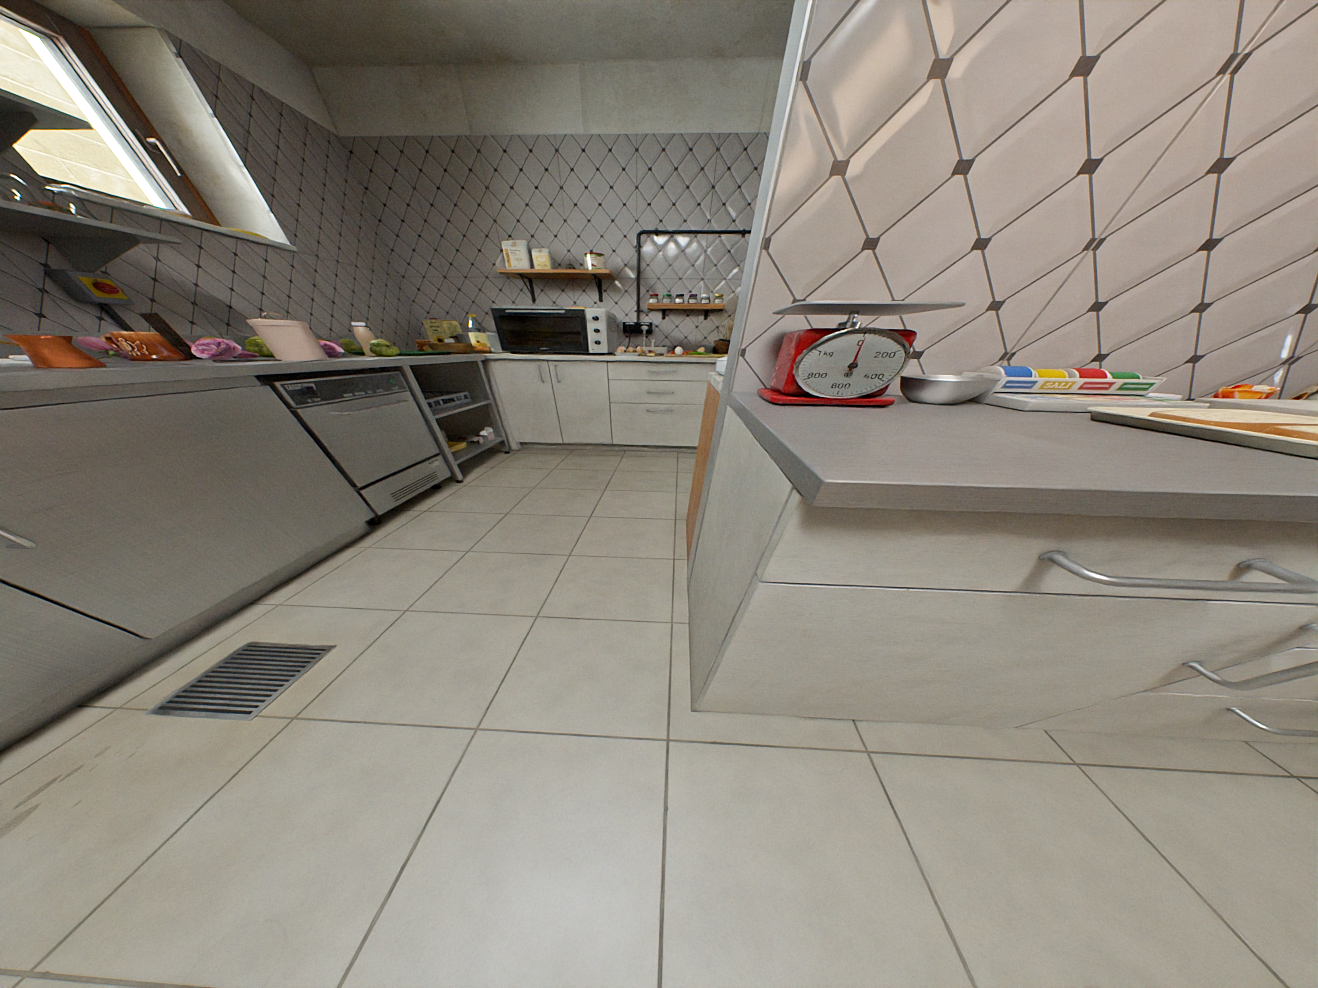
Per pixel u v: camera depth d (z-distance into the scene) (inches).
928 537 10.02
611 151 66.40
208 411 31.61
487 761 24.24
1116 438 11.77
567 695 28.88
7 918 17.42
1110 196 15.09
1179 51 12.34
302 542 40.88
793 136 14.28
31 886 18.44
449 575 43.60
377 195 72.83
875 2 11.93
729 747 25.30
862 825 21.25
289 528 39.33
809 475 8.49
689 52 57.14
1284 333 18.55
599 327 74.80
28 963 16.17
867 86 13.25
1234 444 11.17
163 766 23.70
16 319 36.10
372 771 23.59
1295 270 16.61
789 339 17.01
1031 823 21.45
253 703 27.78
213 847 19.95
